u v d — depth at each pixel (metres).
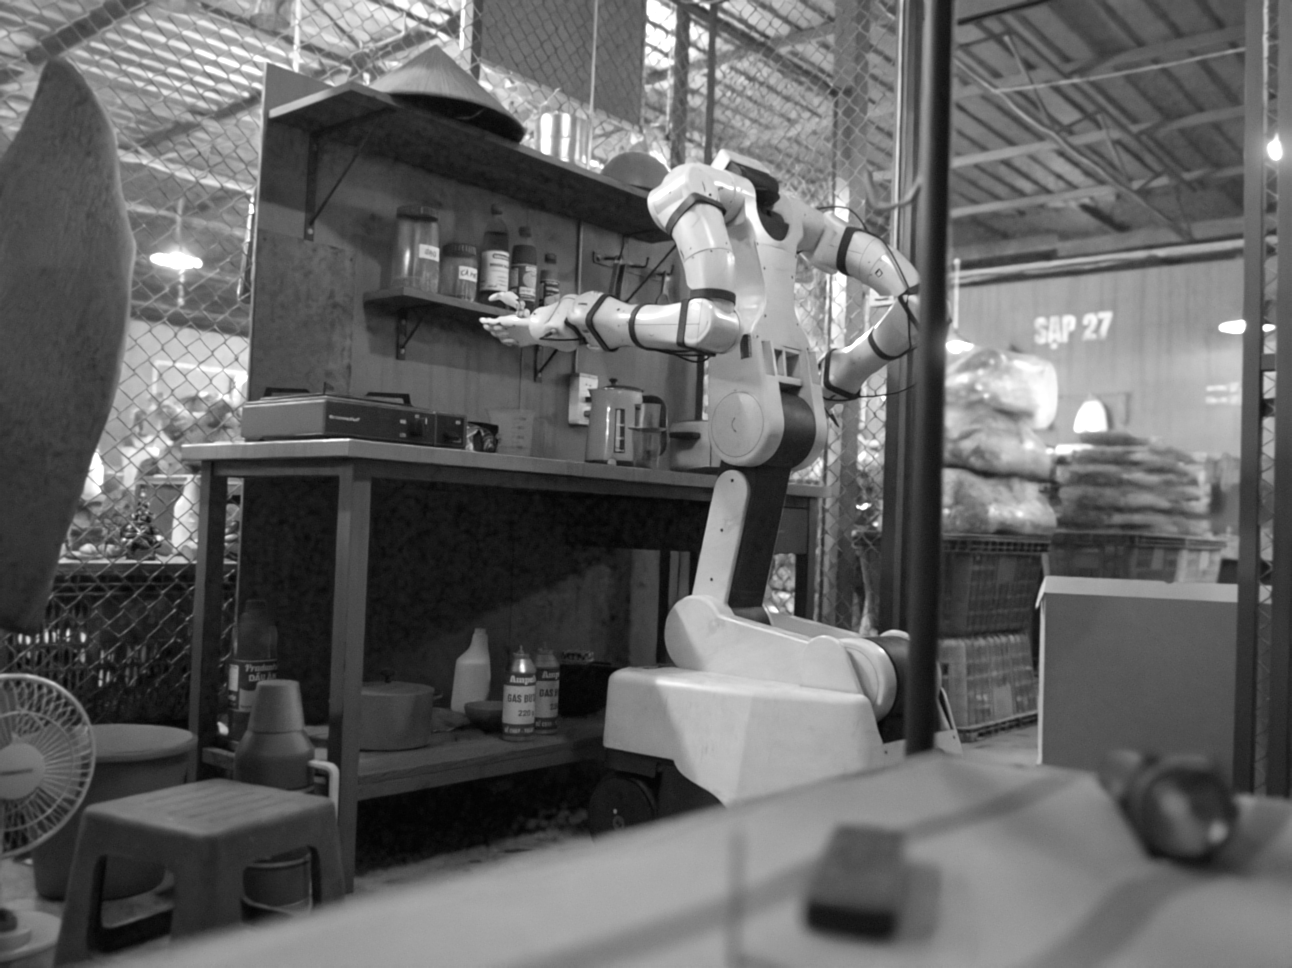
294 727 1.904
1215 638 2.822
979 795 0.882
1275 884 0.672
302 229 2.594
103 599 2.301
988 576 3.943
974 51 6.082
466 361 2.963
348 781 2.014
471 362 2.976
